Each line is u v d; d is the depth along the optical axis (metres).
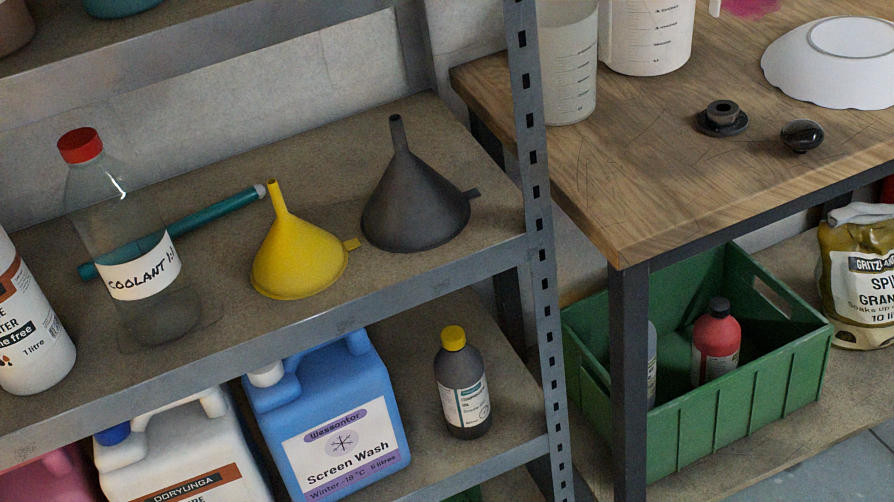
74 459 1.149
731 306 1.734
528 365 1.758
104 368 1.009
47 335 0.969
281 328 1.014
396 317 1.572
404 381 1.457
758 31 1.313
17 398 0.993
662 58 1.243
